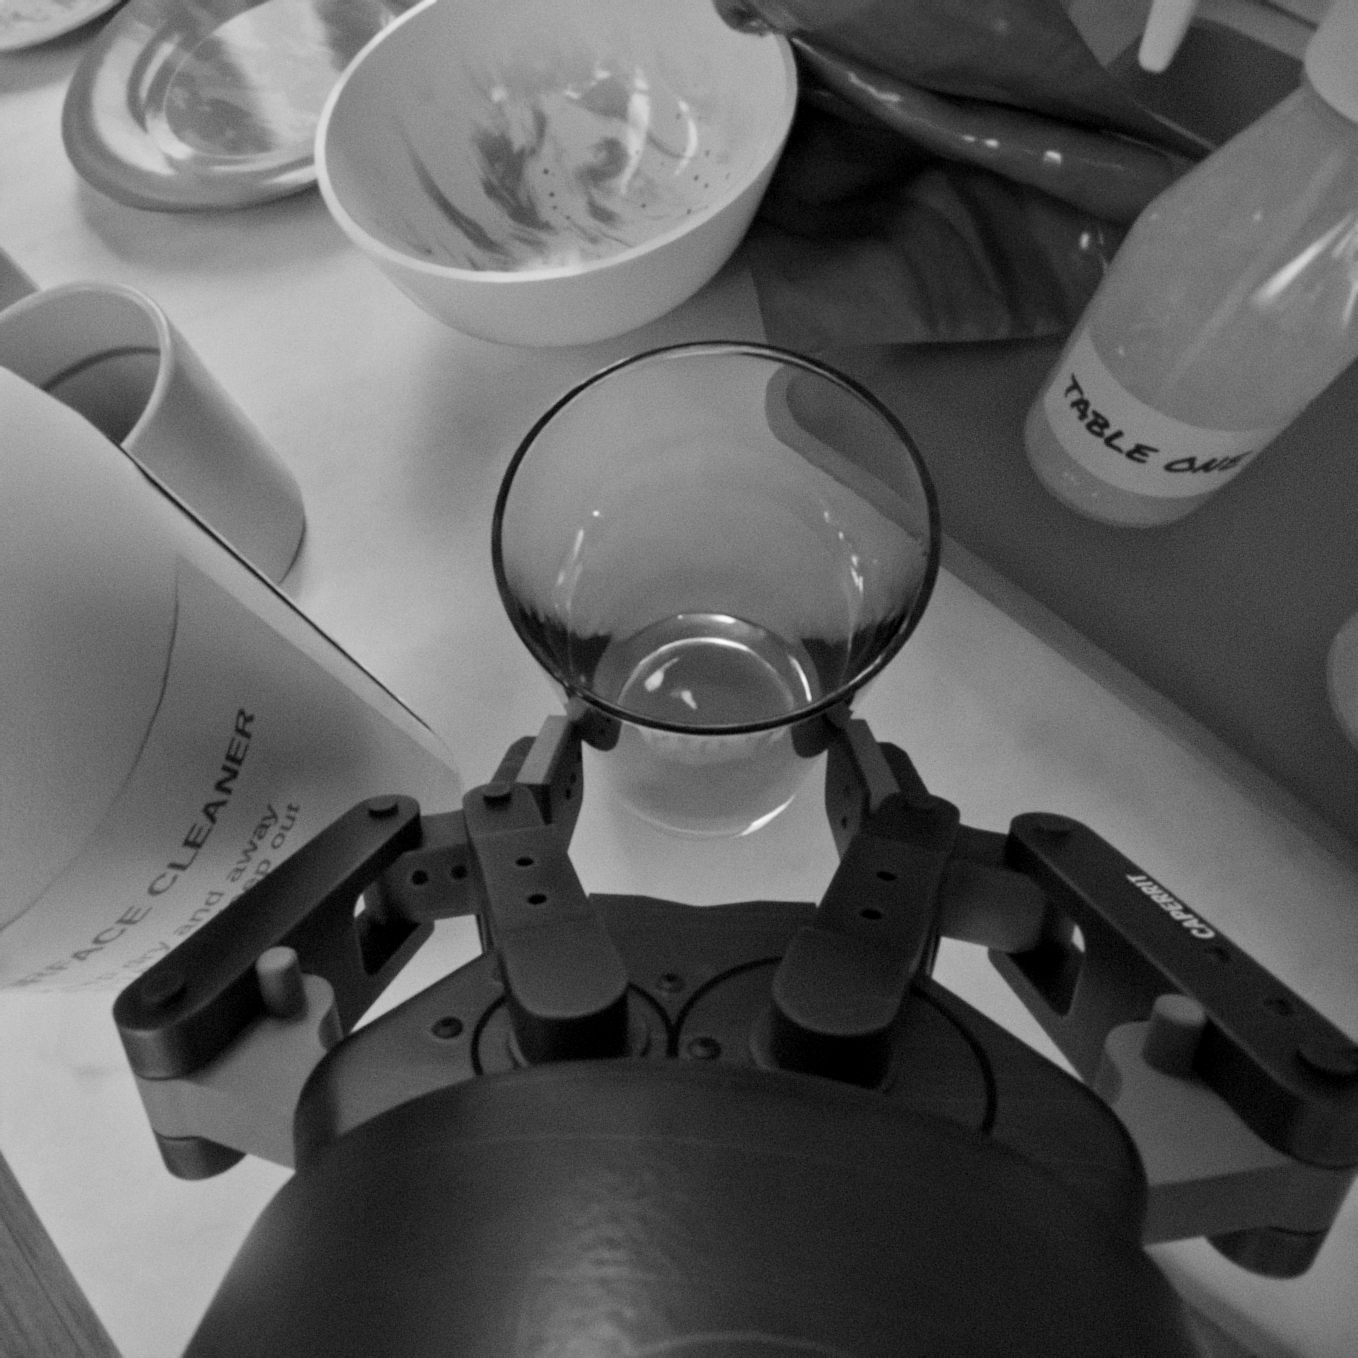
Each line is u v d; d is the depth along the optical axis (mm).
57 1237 218
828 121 295
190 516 121
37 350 233
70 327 232
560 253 295
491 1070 81
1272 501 232
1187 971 87
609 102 288
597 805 235
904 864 102
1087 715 223
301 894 111
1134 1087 81
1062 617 231
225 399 234
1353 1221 176
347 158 254
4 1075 235
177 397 207
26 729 81
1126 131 216
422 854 131
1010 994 204
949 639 235
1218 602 225
